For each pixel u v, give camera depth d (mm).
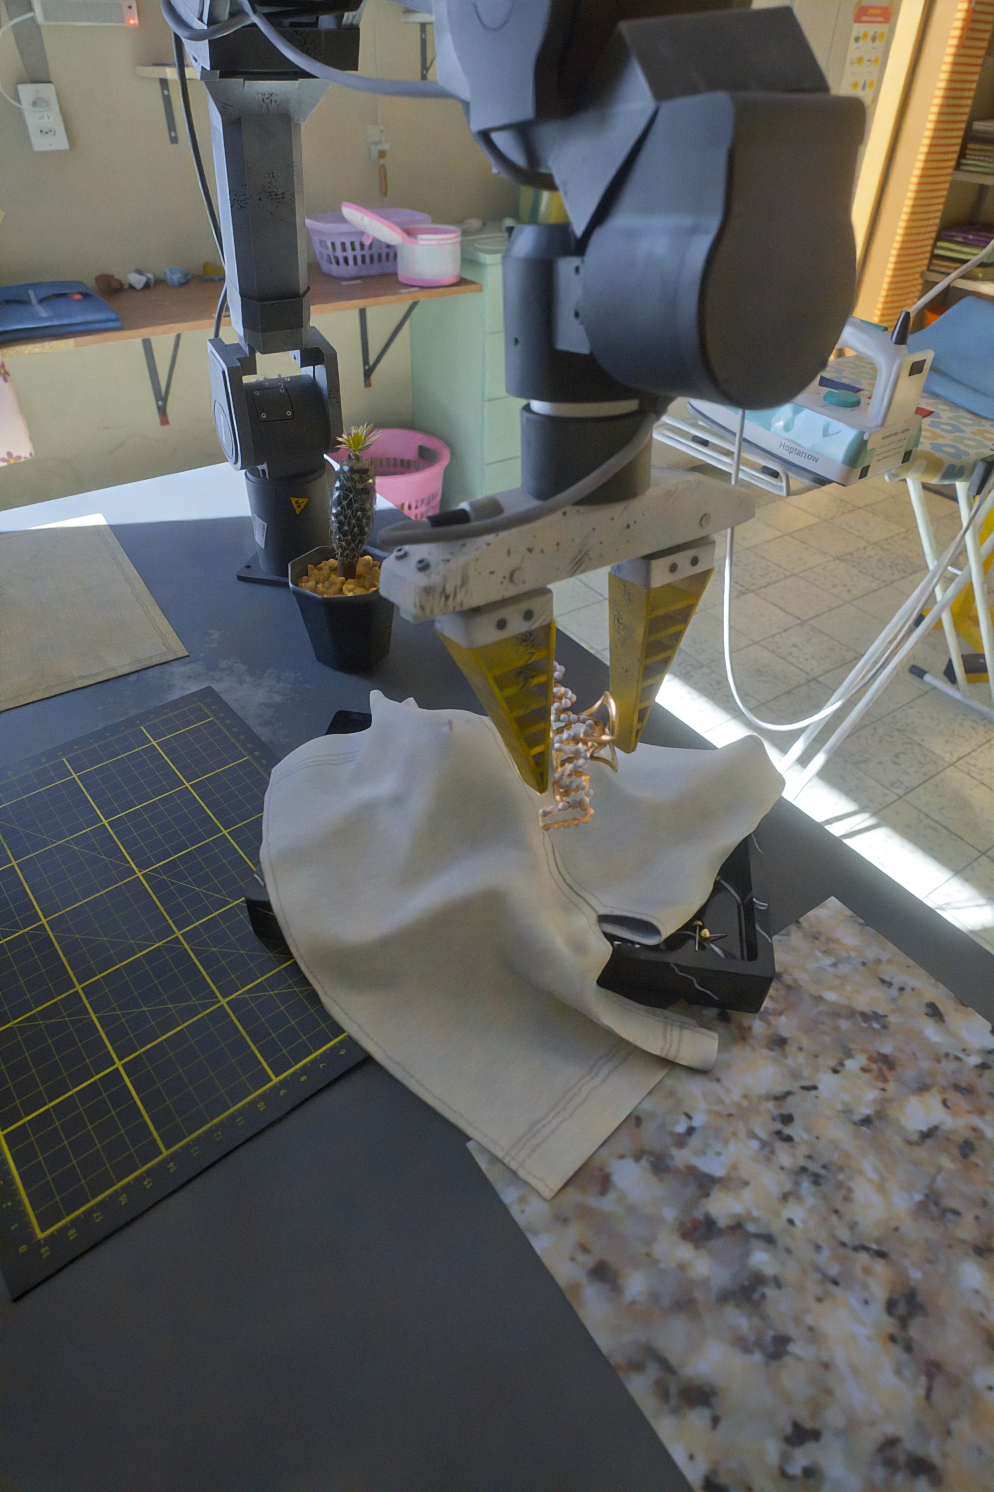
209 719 546
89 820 474
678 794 435
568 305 256
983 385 1141
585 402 275
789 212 206
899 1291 303
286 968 402
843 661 2188
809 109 196
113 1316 292
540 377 276
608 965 382
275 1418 271
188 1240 312
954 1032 386
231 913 427
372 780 440
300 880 399
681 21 211
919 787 1819
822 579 2524
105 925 419
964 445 982
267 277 533
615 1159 338
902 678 2137
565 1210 323
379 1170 334
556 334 265
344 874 403
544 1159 336
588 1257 310
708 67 209
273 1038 374
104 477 2270
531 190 2398
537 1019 385
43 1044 368
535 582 299
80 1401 273
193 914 426
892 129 3435
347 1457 264
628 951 378
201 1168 330
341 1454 265
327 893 393
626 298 226
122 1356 283
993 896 1587
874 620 2351
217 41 404
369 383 2556
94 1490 256
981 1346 290
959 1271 309
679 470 338
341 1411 273
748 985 375
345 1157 337
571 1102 354
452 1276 305
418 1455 265
